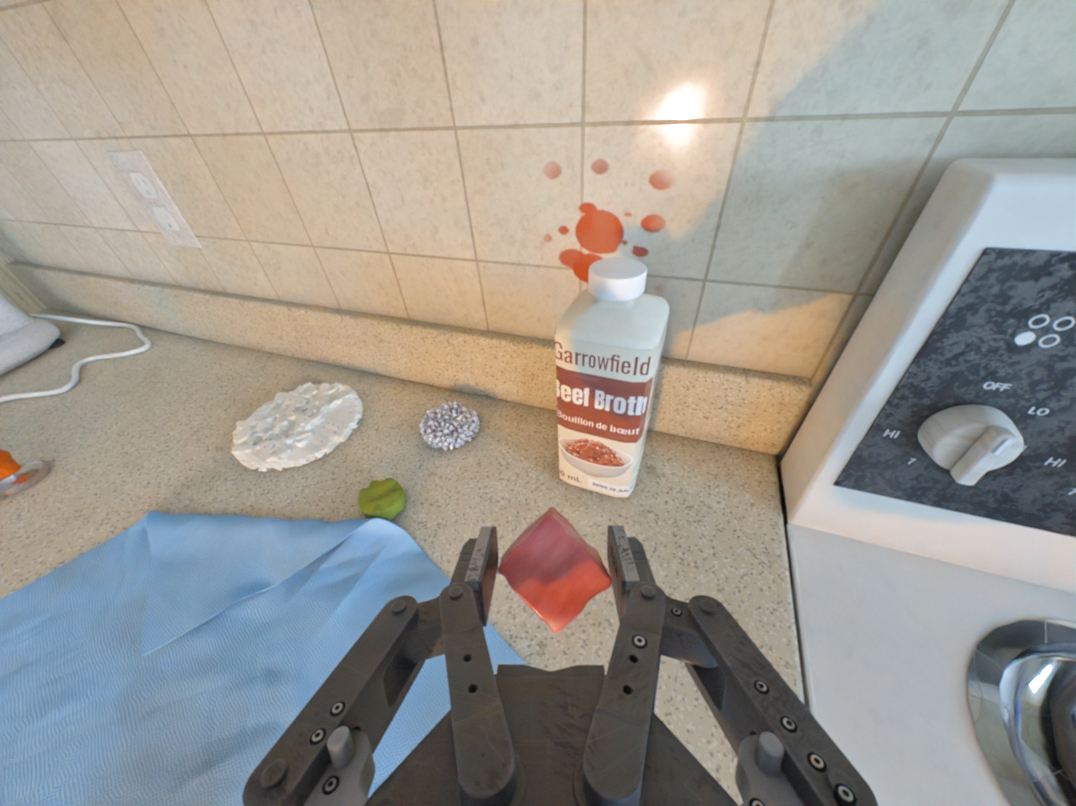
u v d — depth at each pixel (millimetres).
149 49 357
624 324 253
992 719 232
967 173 198
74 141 468
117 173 478
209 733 243
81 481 415
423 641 128
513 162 310
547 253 350
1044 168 184
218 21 319
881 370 244
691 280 321
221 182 429
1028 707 262
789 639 266
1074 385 212
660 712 240
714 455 394
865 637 269
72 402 526
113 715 253
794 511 331
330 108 334
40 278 704
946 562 305
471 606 129
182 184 452
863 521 311
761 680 102
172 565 332
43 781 230
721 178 270
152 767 232
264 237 461
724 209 281
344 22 288
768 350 337
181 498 390
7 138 508
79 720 253
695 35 229
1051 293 195
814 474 305
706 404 377
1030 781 239
